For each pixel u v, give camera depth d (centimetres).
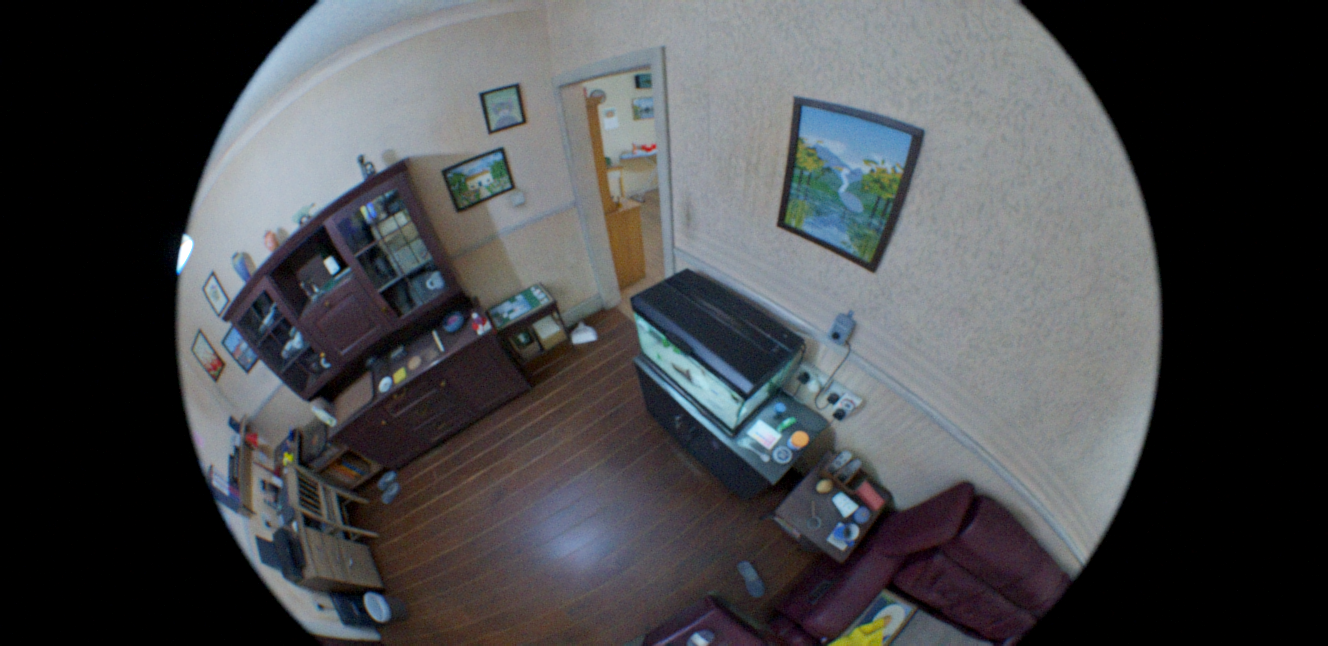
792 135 65.5
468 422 184.7
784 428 113.7
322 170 65.3
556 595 108.9
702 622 77.5
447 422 170.6
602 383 221.7
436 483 154.2
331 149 63.1
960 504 55.2
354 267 92.1
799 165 70.9
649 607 106.7
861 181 59.8
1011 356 43.2
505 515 145.2
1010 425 45.9
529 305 196.2
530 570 119.4
